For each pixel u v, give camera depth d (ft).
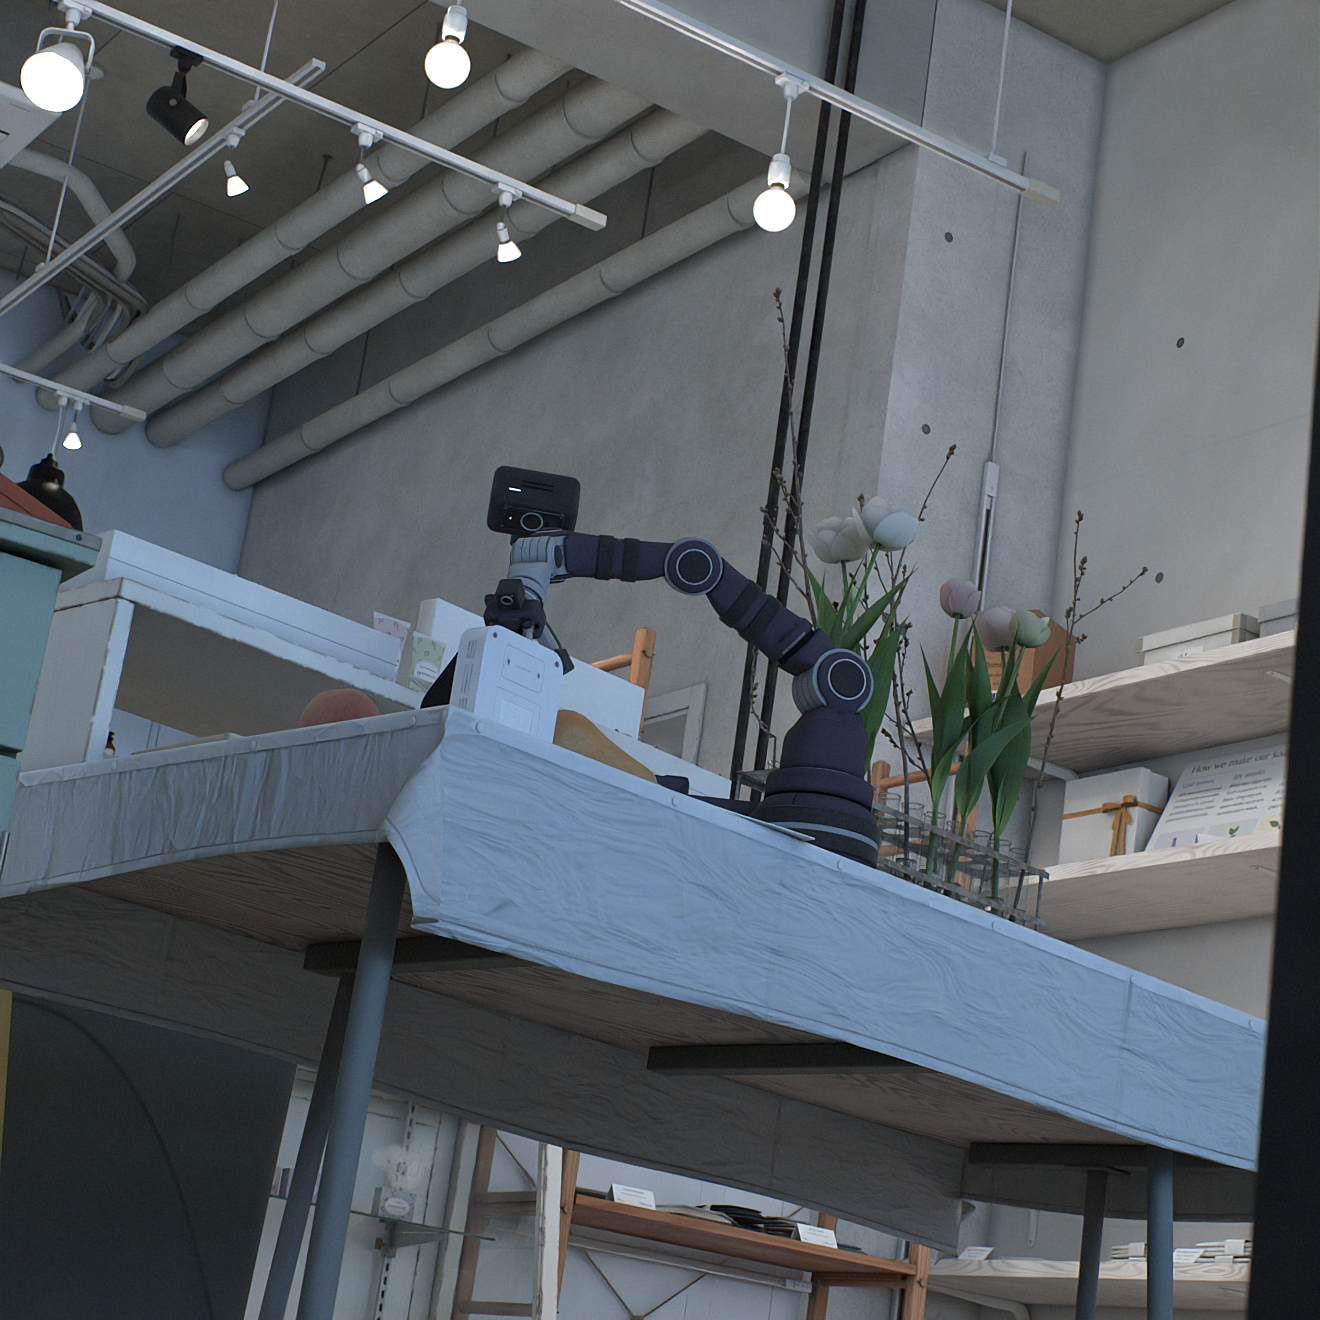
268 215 28.355
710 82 21.453
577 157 23.837
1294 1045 2.068
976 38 22.392
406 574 27.755
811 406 20.574
